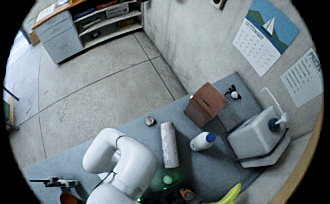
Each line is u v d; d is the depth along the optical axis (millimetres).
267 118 492
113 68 1954
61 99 1696
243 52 792
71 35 1616
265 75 704
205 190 597
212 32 973
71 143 1454
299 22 342
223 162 664
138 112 1702
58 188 516
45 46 1444
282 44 500
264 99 777
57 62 1821
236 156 673
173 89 1867
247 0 556
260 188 449
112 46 2144
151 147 682
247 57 779
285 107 624
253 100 839
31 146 1322
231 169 646
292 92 547
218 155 680
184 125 742
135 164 250
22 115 1490
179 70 1796
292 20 375
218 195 583
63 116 1588
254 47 692
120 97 1769
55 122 1538
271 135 460
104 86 1821
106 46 2141
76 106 1667
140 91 1823
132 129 714
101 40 2057
